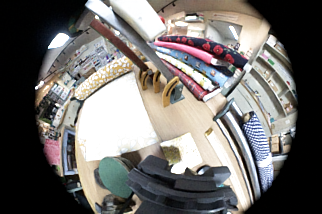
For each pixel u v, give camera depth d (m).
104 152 0.123
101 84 0.279
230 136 0.159
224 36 1.509
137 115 0.215
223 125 0.189
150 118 0.211
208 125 0.194
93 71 1.653
